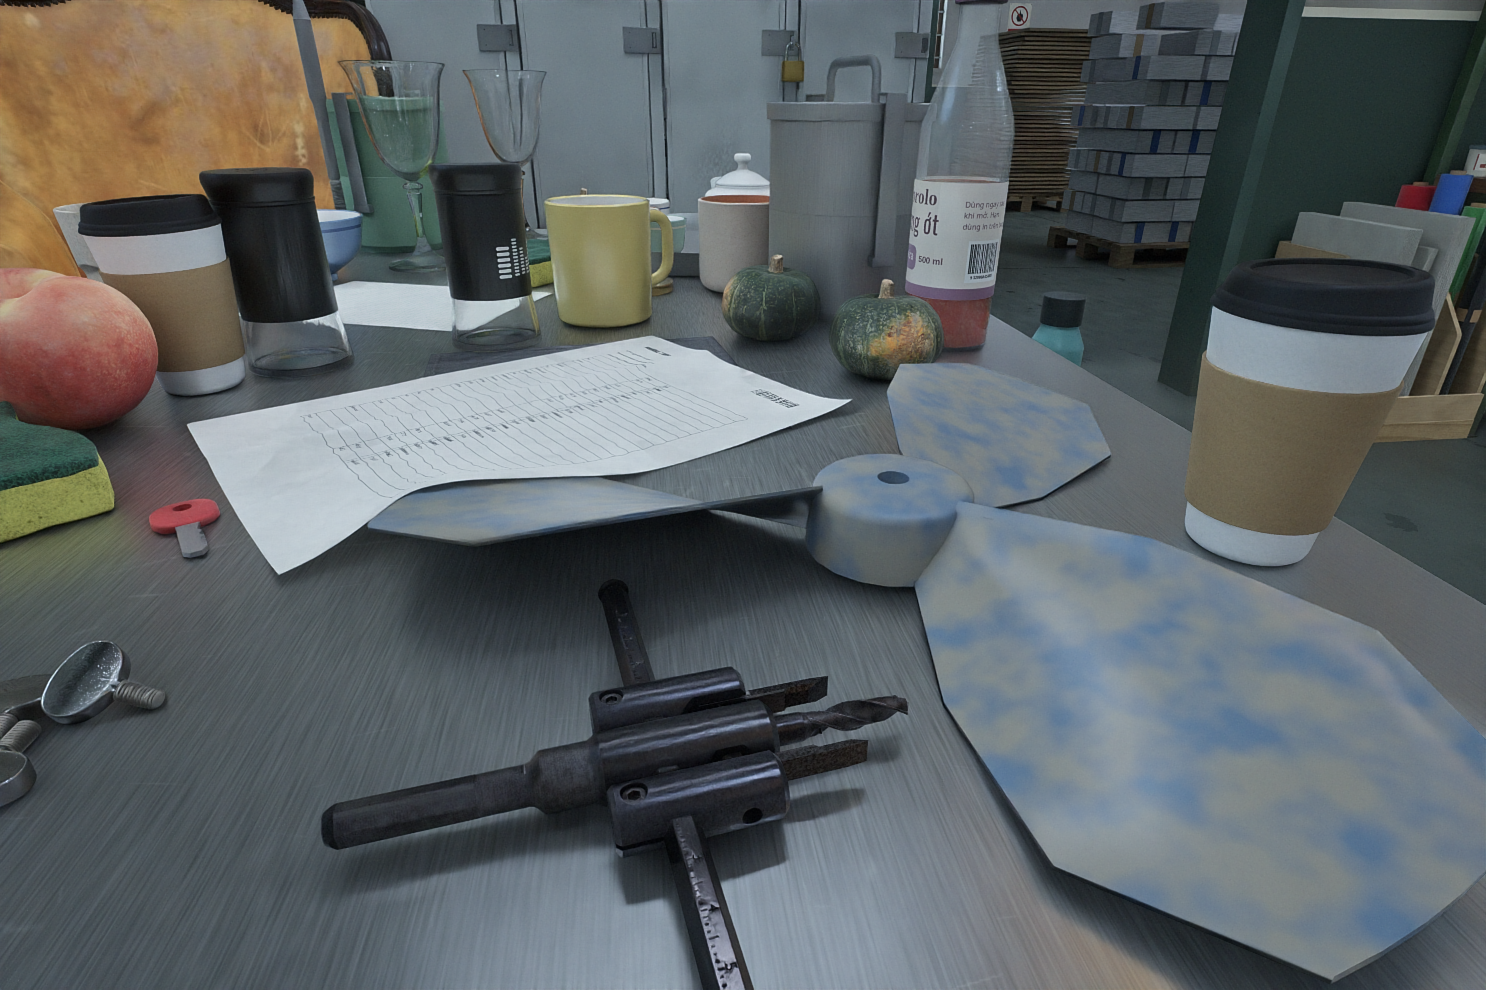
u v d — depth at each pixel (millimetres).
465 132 1762
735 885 181
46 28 1455
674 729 199
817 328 632
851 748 203
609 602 259
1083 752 204
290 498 353
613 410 454
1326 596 290
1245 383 279
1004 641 243
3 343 371
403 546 317
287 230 480
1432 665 254
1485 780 177
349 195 905
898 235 624
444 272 828
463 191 516
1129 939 170
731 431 427
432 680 244
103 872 182
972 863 186
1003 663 236
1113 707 212
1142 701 212
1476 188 2392
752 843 191
